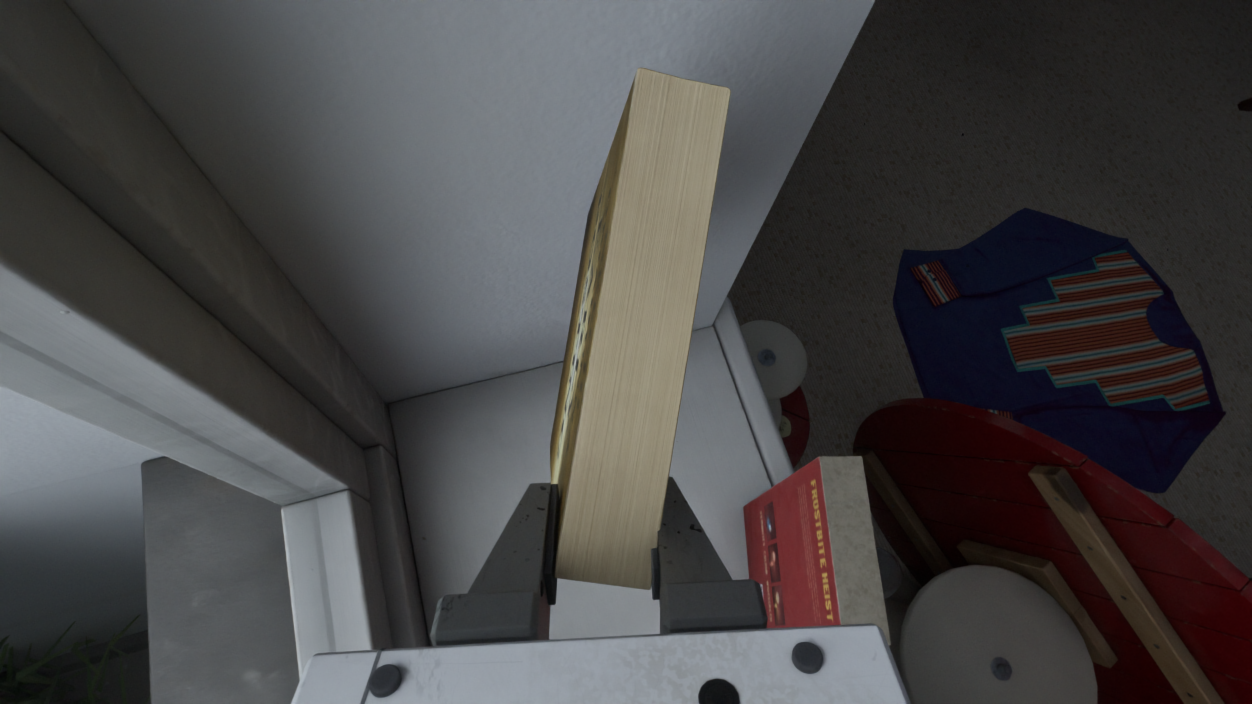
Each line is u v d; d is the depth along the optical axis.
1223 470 1.630
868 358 1.646
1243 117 2.057
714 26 0.302
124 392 0.258
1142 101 2.044
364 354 0.499
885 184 1.842
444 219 0.375
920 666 0.976
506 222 0.395
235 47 0.246
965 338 1.688
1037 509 0.970
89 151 0.208
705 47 0.313
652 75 0.181
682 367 0.183
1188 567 0.804
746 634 0.143
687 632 0.146
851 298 1.703
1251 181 1.969
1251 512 1.598
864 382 1.622
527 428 0.601
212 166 0.294
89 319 0.212
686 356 0.183
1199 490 1.606
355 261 0.388
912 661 0.977
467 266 0.428
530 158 0.349
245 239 0.325
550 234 0.421
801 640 0.142
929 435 1.083
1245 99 2.085
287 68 0.260
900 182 1.849
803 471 0.446
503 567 0.173
